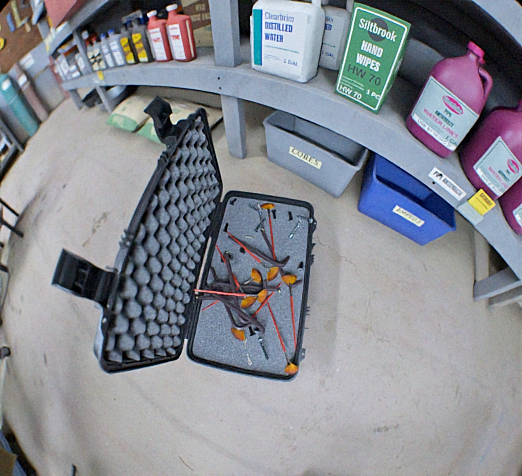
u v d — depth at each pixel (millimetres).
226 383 542
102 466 335
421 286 658
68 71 767
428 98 281
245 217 613
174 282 405
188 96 1146
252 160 877
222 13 332
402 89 514
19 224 765
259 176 840
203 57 555
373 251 714
